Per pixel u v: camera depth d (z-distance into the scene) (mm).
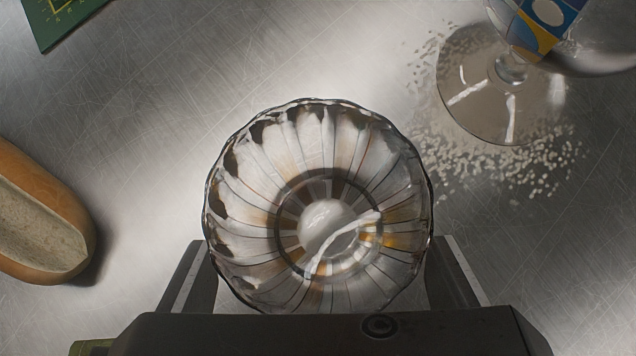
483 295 136
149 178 255
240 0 269
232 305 241
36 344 245
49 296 249
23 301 250
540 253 232
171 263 247
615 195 233
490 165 242
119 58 269
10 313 249
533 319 227
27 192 216
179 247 248
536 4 120
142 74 266
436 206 241
